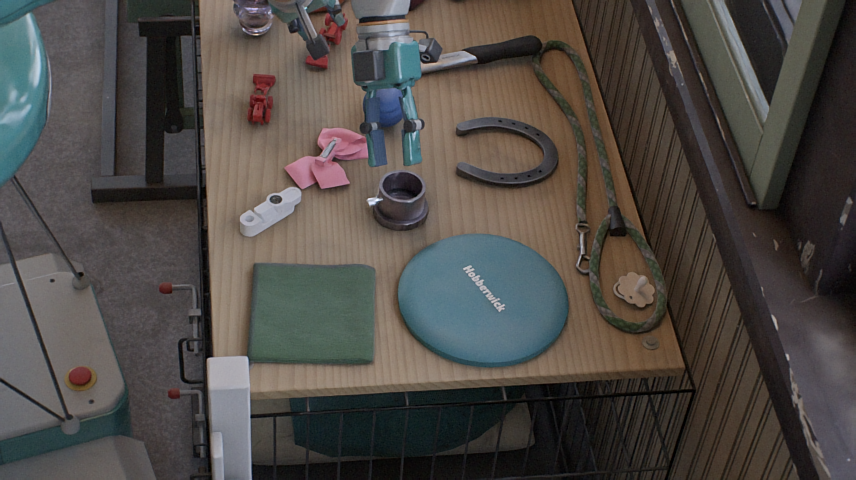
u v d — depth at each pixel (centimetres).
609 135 211.3
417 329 182.2
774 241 162.4
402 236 194.6
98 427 228.1
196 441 246.1
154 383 258.0
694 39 184.9
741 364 180.4
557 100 214.4
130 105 305.9
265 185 199.0
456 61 216.9
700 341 195.7
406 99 182.7
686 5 187.4
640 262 194.8
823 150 153.3
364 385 177.5
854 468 142.3
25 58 183.7
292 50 218.5
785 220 164.3
